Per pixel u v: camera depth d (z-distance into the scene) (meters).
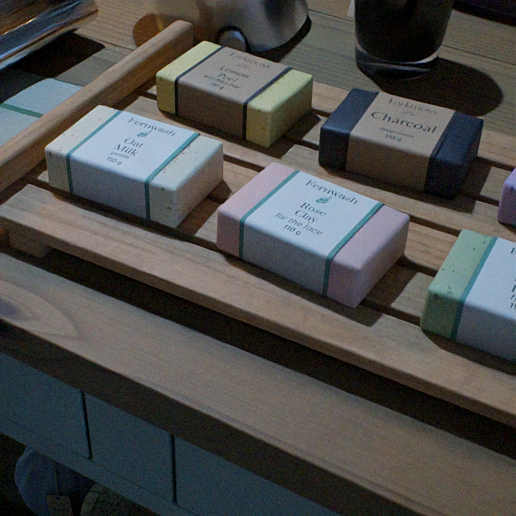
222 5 0.690
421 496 0.405
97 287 0.503
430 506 0.401
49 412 0.567
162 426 0.462
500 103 0.670
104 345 0.469
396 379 0.438
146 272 0.482
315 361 0.466
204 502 0.535
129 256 0.491
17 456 1.159
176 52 0.654
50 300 0.494
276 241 0.468
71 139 0.527
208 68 0.594
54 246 0.506
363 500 0.413
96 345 0.469
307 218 0.476
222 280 0.478
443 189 0.535
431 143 0.534
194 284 0.475
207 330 0.480
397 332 0.453
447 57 0.721
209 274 0.482
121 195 0.512
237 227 0.479
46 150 0.520
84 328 0.478
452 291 0.437
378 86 0.683
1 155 0.526
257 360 0.465
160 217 0.508
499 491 0.409
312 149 0.576
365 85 0.683
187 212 0.515
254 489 0.502
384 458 0.420
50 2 0.697
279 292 0.473
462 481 0.412
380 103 0.567
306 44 0.730
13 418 0.594
